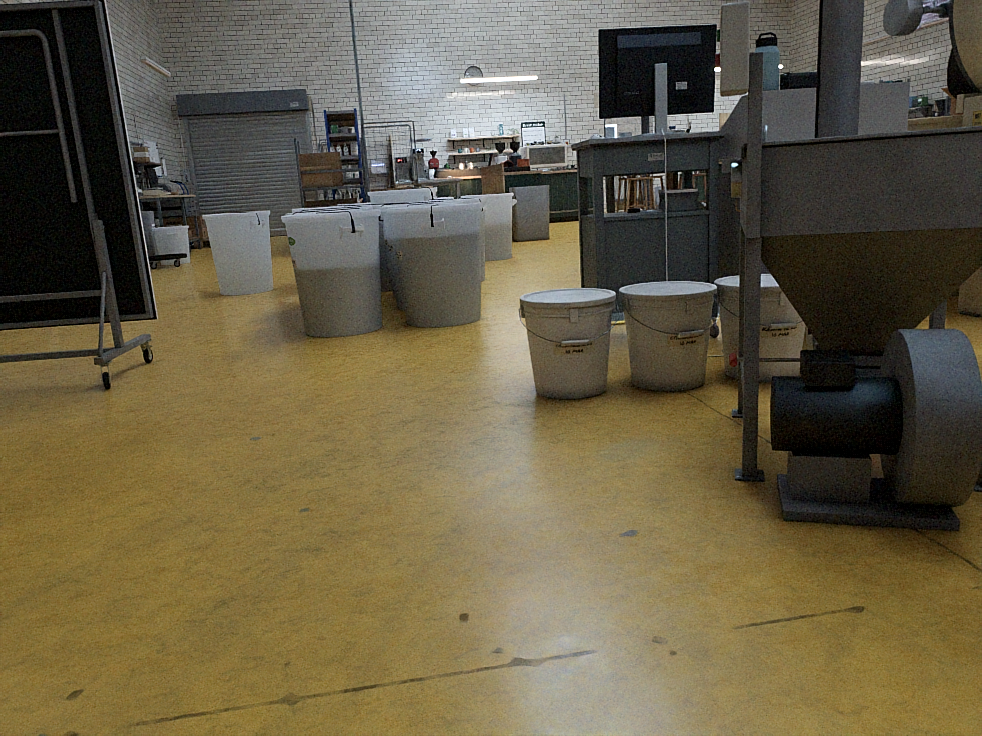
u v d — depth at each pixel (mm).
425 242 4166
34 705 1220
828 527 1641
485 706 1149
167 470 2262
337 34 15155
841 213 1723
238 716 1162
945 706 1086
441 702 1164
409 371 3296
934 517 1600
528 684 1192
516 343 3727
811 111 3122
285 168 15495
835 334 1946
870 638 1251
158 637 1389
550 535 1688
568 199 13998
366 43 15279
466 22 15501
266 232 6408
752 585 1433
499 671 1229
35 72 3280
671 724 1086
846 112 2239
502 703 1153
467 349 3663
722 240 3664
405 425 2544
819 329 1945
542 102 16093
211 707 1187
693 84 3374
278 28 14958
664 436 2275
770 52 3083
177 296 6539
